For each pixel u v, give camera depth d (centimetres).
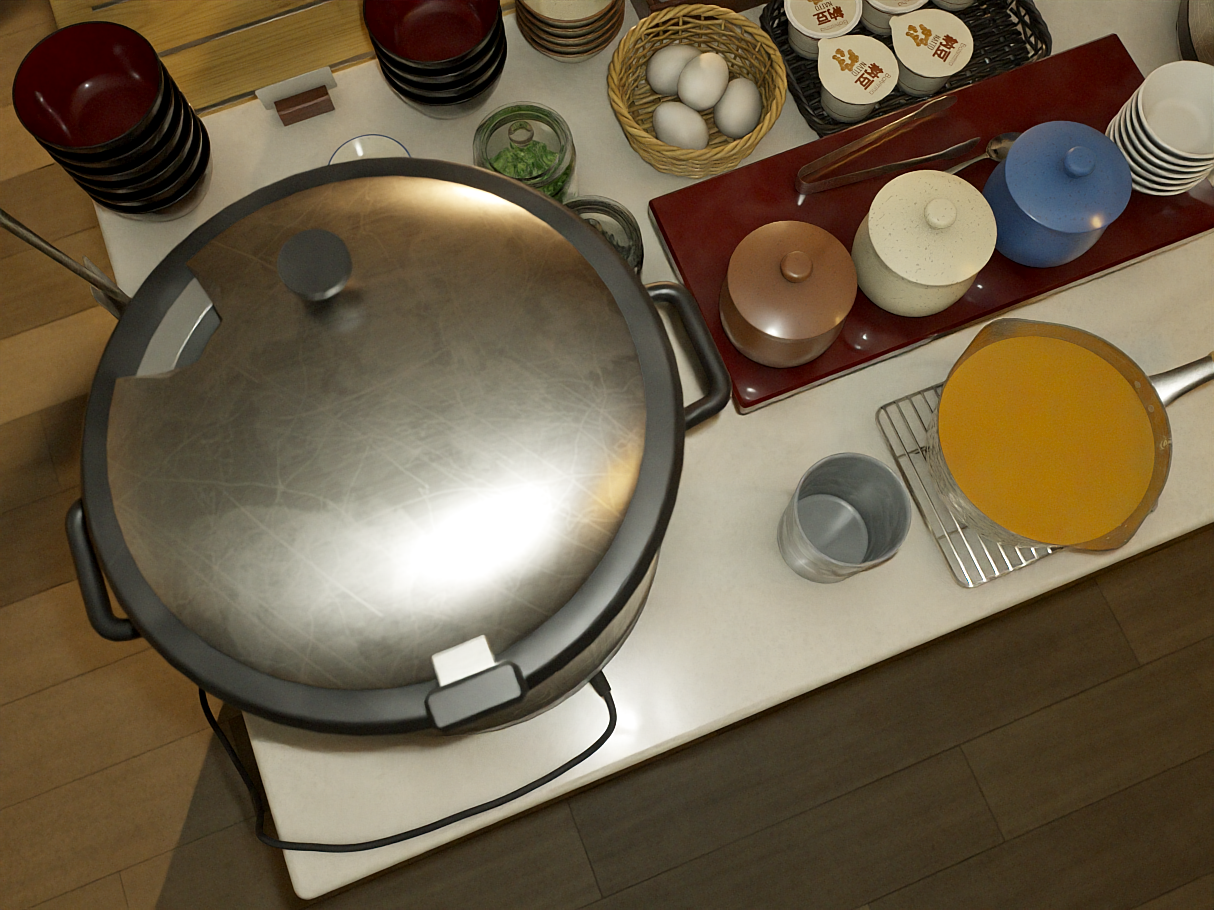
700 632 83.4
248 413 53.3
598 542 53.4
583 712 81.7
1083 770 156.8
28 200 183.7
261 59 104.1
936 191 76.3
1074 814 155.1
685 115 90.7
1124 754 157.4
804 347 75.9
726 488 86.6
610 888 152.4
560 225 59.5
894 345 82.1
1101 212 76.1
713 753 157.6
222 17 105.5
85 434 56.2
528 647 53.0
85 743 158.2
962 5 97.7
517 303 55.6
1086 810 155.2
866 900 151.9
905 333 82.4
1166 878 152.6
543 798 80.1
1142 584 164.5
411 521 51.8
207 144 88.2
